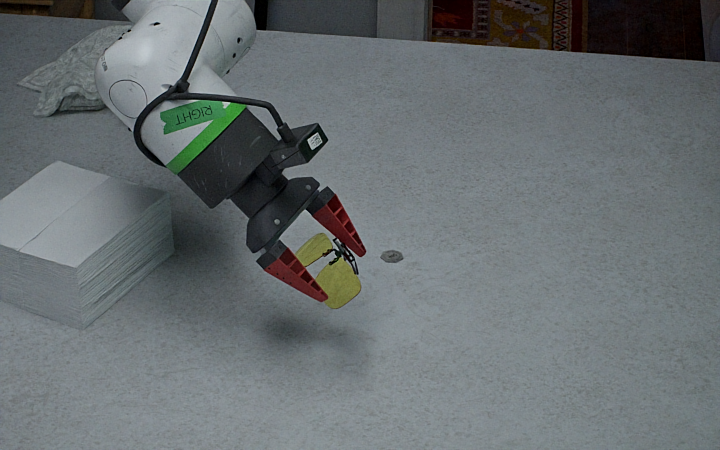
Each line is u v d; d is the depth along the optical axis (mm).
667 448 2136
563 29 4713
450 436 2148
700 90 2791
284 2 3429
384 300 2357
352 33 3445
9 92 2757
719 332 2313
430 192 2557
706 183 2586
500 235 2476
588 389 2220
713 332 2313
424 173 2595
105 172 2586
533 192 2561
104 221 2339
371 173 2593
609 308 2350
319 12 3432
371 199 2541
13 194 2391
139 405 2184
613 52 4641
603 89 2789
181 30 2172
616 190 2568
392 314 2334
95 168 2594
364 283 2386
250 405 2188
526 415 2180
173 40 2154
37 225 2334
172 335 2293
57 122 2691
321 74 2812
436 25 4719
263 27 3293
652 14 4806
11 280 2318
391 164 2613
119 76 2130
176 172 2170
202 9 2215
